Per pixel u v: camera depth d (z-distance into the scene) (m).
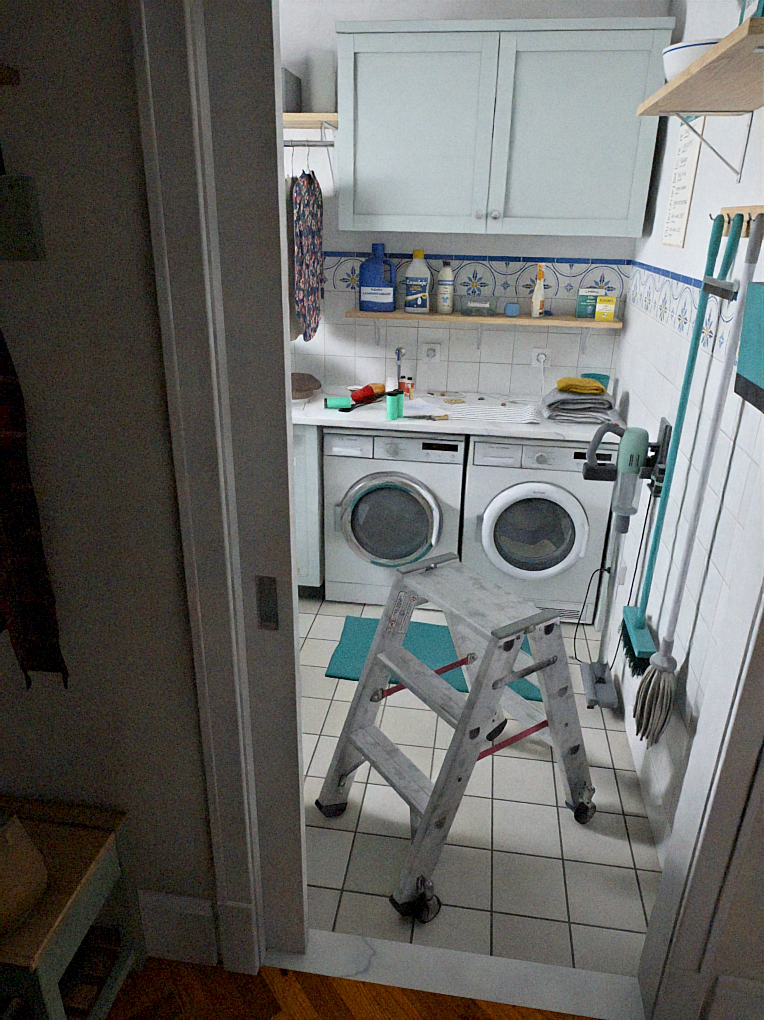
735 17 1.936
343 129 2.765
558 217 2.782
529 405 3.119
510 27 2.550
